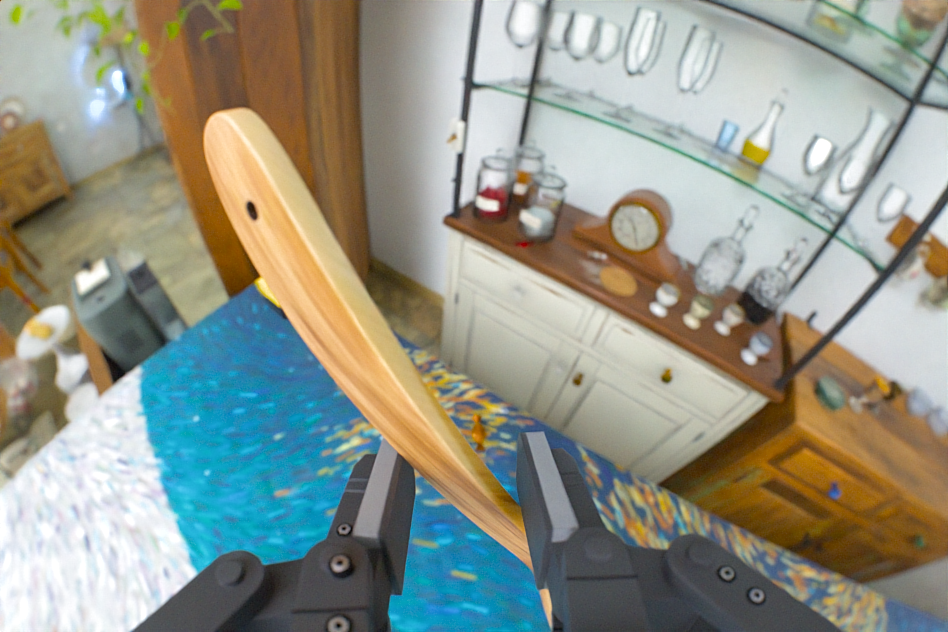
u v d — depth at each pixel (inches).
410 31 38.69
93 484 11.06
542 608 12.46
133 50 81.09
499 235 34.32
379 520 2.41
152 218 78.28
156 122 107.26
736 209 31.69
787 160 25.96
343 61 35.95
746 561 14.16
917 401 23.18
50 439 20.03
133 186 90.41
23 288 50.77
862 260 25.66
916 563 19.92
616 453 43.32
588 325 34.02
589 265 33.12
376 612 2.02
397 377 2.48
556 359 39.29
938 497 17.20
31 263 57.01
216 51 20.68
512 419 19.00
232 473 14.03
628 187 37.37
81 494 10.44
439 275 65.34
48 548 7.91
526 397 46.97
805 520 27.40
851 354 29.75
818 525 26.60
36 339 21.62
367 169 59.27
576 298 32.85
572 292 32.86
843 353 29.57
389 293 70.76
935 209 11.97
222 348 18.76
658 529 15.41
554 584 2.28
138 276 26.21
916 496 17.44
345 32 34.43
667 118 30.57
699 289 33.68
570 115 35.95
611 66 30.33
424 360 20.86
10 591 5.42
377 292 70.45
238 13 19.02
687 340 27.95
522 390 46.52
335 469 15.46
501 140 42.51
